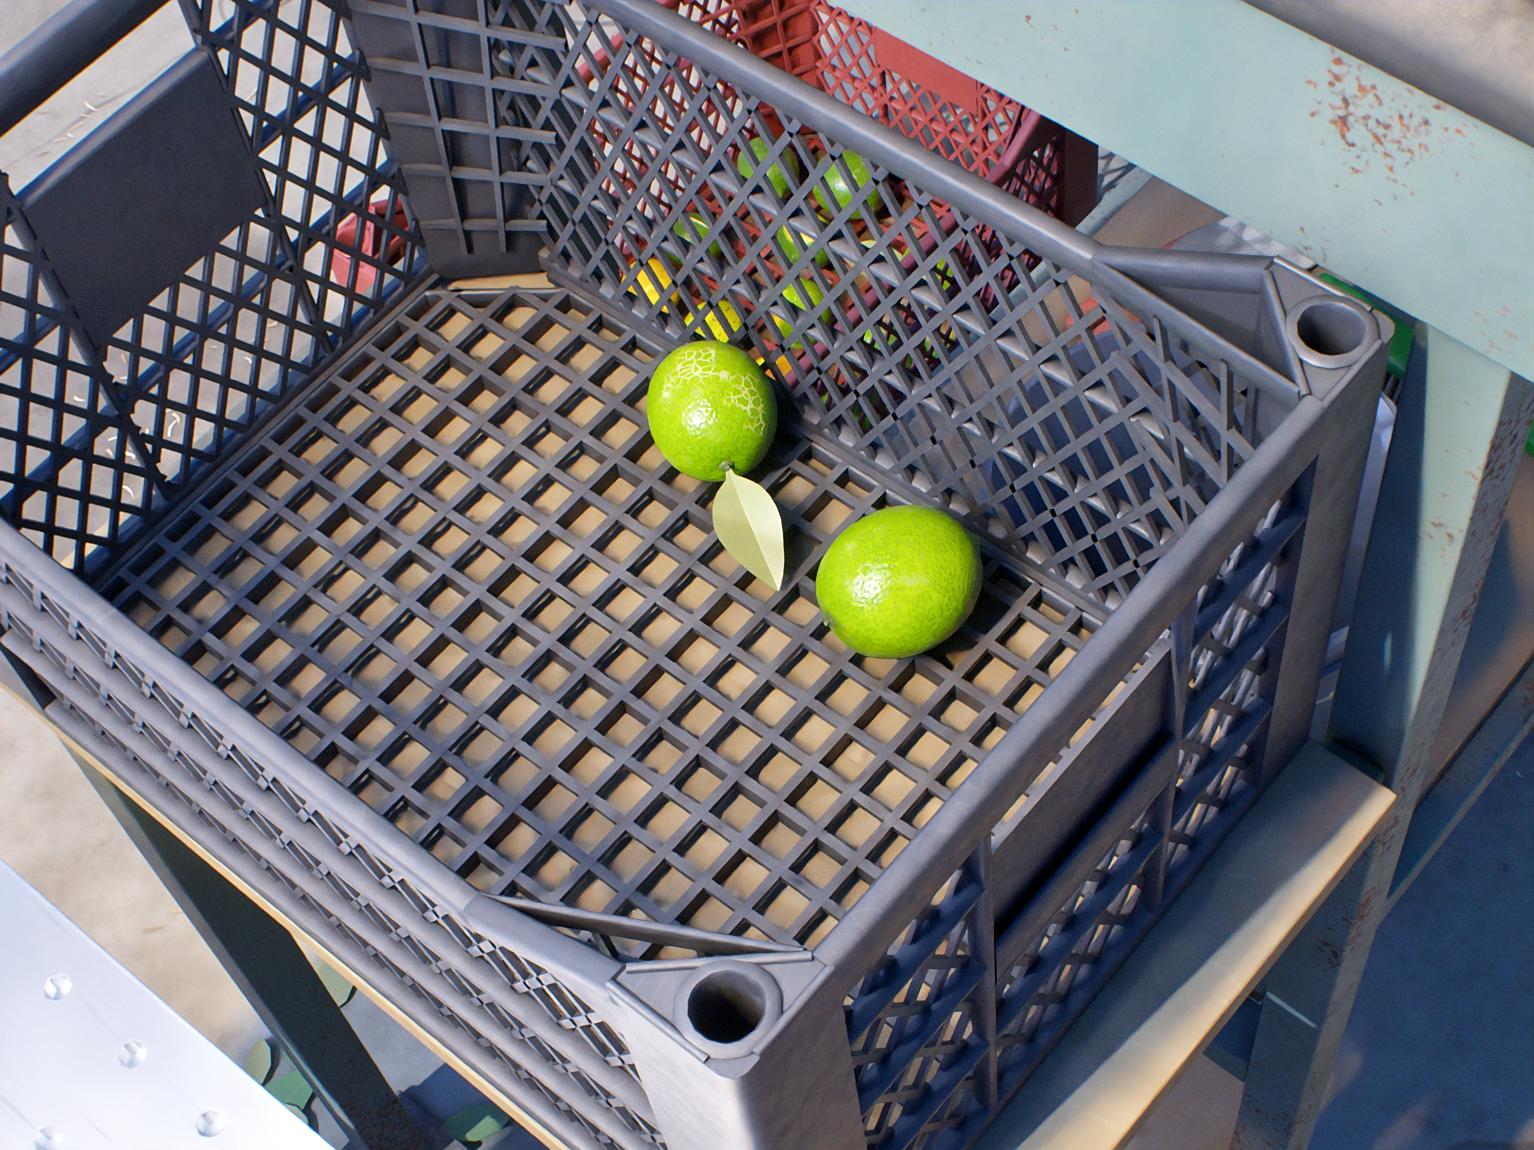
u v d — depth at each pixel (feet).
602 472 3.830
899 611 3.436
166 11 8.257
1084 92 2.788
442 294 4.052
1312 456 2.680
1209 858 3.404
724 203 3.472
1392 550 3.131
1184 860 3.364
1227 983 3.342
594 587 3.771
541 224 3.931
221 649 3.724
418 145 3.800
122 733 3.337
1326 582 3.057
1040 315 3.118
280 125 3.562
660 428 3.683
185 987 6.333
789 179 3.296
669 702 3.603
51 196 3.271
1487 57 2.268
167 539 3.842
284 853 3.217
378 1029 6.223
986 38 2.841
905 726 3.546
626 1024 2.410
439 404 3.931
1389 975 6.052
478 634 3.746
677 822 3.547
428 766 3.583
